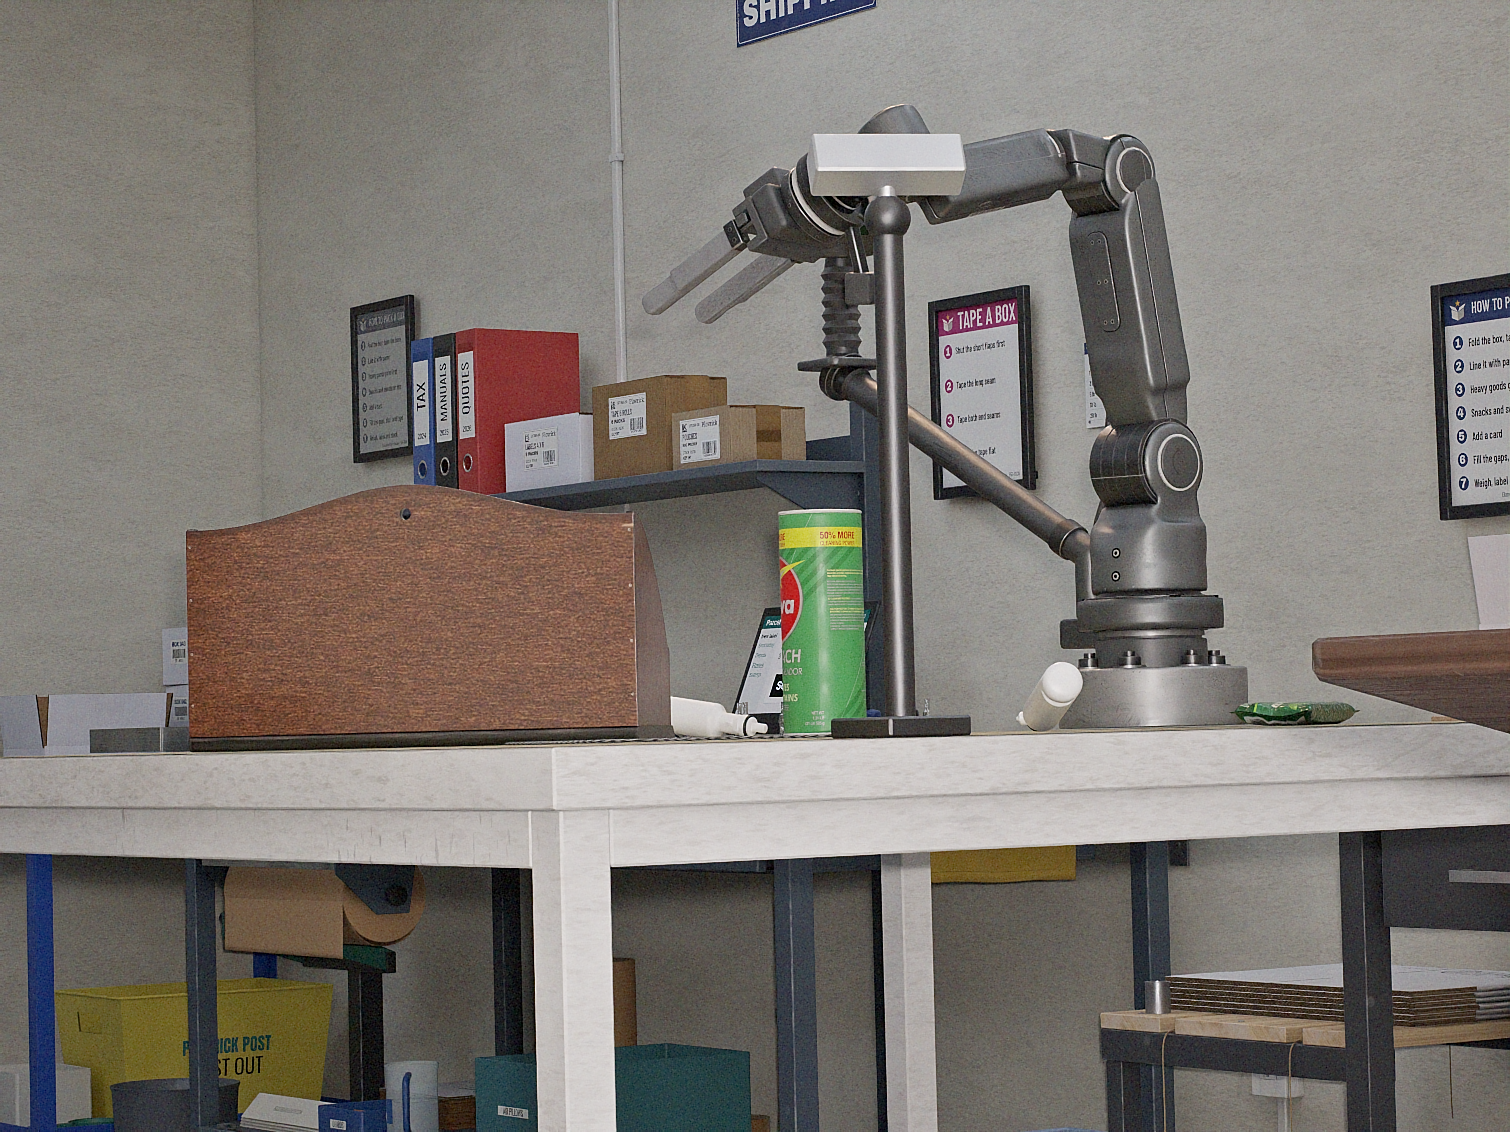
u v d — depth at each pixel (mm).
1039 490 5940
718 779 2154
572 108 7128
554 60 7184
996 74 6036
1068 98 5883
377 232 7773
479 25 7424
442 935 7535
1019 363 5937
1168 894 5611
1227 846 5565
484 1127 6051
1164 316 3009
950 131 6138
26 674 7898
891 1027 3379
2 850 2714
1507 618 4415
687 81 6795
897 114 2892
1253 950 5516
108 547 8011
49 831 2650
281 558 2698
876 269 2285
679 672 6810
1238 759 2373
